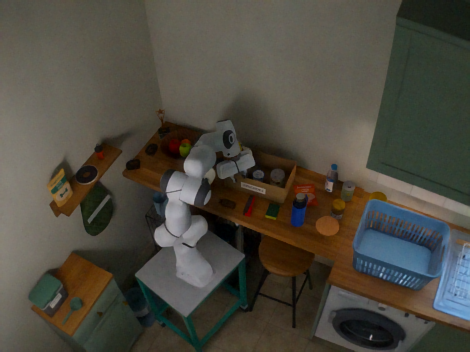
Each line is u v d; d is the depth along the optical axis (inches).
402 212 84.15
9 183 71.06
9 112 65.93
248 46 84.86
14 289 79.44
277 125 96.85
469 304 77.73
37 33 65.20
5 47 60.01
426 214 92.30
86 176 87.18
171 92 105.31
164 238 82.23
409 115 63.28
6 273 76.14
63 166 83.73
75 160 86.64
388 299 80.43
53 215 85.33
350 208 94.53
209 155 76.61
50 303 83.55
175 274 93.88
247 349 111.21
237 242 103.23
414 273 75.79
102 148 88.26
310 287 120.38
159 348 112.03
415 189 89.54
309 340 111.81
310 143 95.96
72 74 77.11
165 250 97.74
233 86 94.61
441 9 53.52
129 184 108.77
